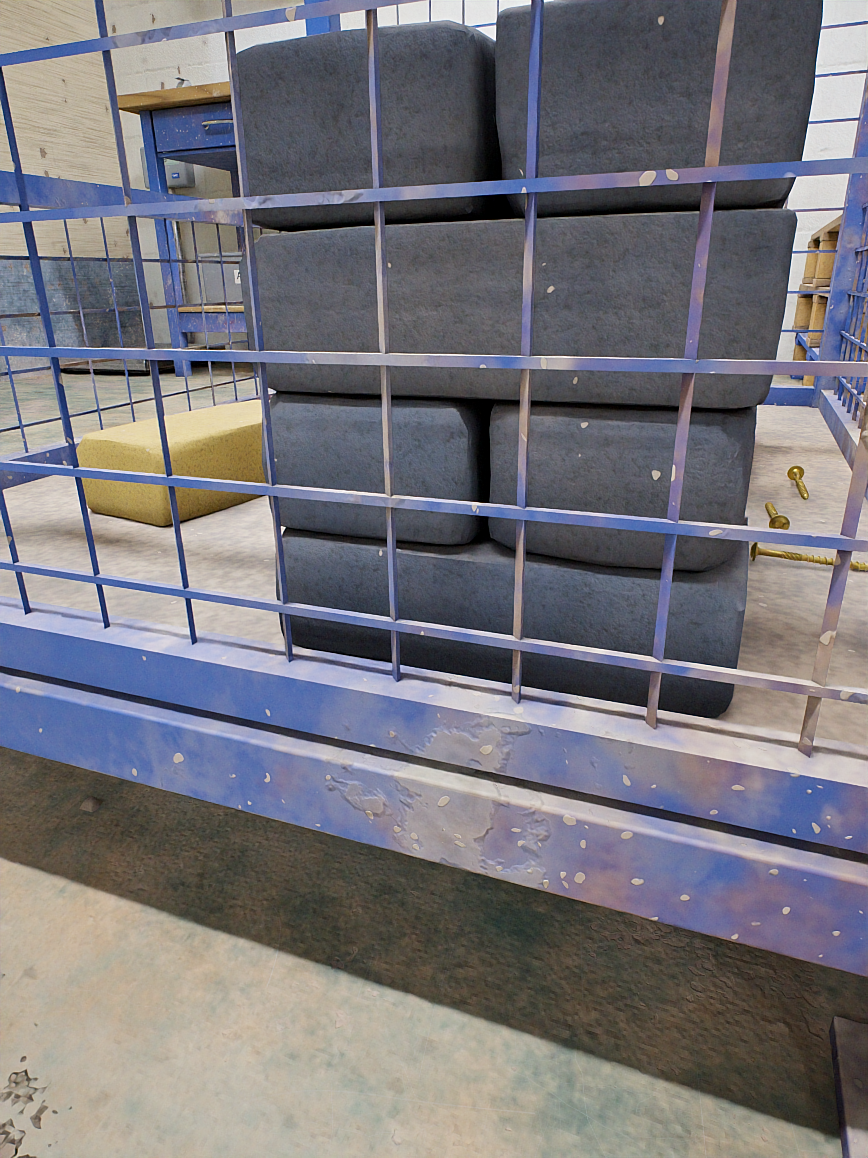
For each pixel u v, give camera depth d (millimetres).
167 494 572
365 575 349
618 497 293
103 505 610
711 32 233
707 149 204
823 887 246
